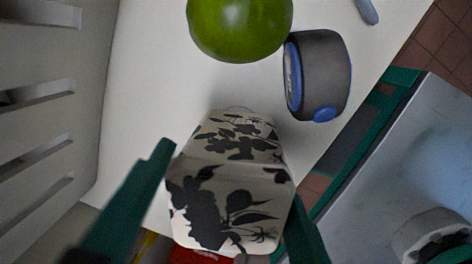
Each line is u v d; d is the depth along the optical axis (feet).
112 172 0.747
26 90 0.576
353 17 0.486
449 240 1.003
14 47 0.281
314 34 0.372
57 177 0.515
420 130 0.883
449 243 0.990
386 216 1.161
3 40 0.261
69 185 0.587
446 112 0.835
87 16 0.401
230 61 0.396
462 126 0.865
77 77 0.453
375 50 0.520
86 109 0.538
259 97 0.595
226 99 0.601
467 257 0.863
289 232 0.373
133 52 0.543
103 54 0.513
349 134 2.720
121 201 0.199
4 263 0.411
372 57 0.529
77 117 0.512
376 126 0.992
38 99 0.380
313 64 0.351
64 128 0.476
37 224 0.491
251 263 6.076
